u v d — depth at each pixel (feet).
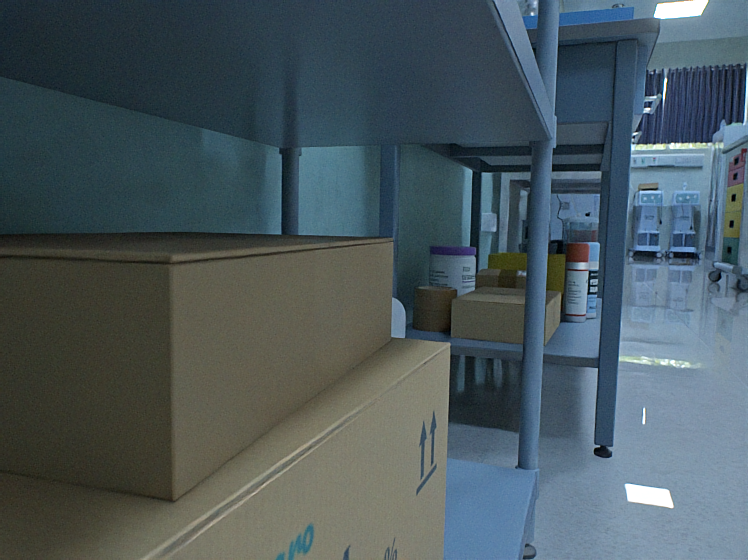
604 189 6.663
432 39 1.107
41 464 0.710
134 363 0.660
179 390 0.660
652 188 29.426
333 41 1.131
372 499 1.102
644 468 3.539
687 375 5.812
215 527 0.651
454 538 1.962
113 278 0.658
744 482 3.370
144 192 2.106
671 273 19.101
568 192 13.143
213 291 0.719
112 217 1.970
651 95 29.857
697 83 29.034
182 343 0.661
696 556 2.598
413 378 1.298
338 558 0.970
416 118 1.939
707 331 8.347
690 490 3.253
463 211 7.423
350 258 1.228
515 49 1.186
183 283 0.658
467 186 7.581
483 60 1.241
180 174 2.285
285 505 0.795
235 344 0.777
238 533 0.694
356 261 1.269
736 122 28.641
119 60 1.298
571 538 2.727
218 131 2.309
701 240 30.055
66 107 1.777
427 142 2.503
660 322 9.066
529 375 2.489
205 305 0.703
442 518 1.611
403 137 2.372
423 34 1.079
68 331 0.682
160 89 1.580
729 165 15.443
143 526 0.609
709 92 28.893
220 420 0.749
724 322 9.191
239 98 1.677
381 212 4.062
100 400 0.678
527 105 1.695
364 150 4.107
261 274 0.841
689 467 3.567
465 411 4.553
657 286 14.709
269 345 0.876
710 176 29.050
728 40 28.942
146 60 1.293
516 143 5.116
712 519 2.932
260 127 2.190
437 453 1.524
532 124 2.009
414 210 5.352
